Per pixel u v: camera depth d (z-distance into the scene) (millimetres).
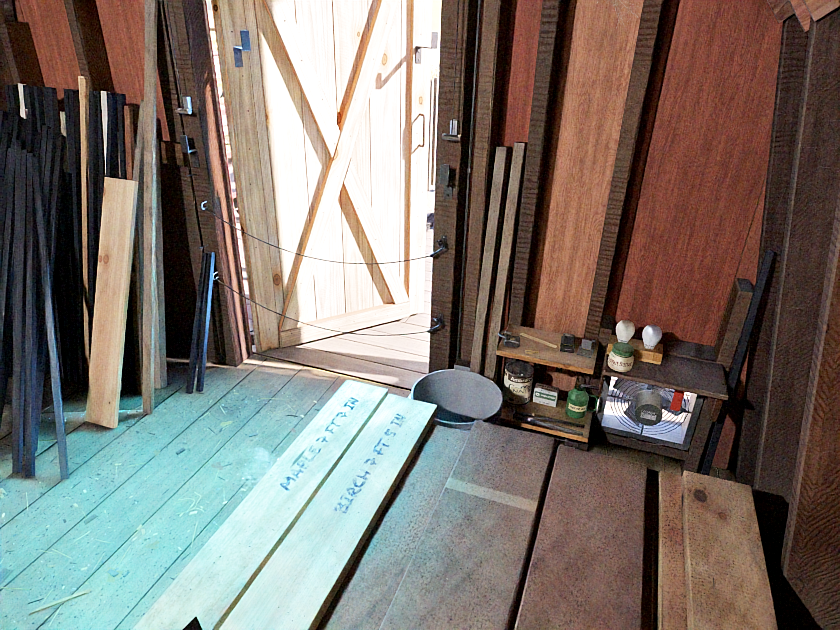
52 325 2124
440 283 2137
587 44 1732
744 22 1580
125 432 2284
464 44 1749
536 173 1842
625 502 1397
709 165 1760
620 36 1694
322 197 2589
